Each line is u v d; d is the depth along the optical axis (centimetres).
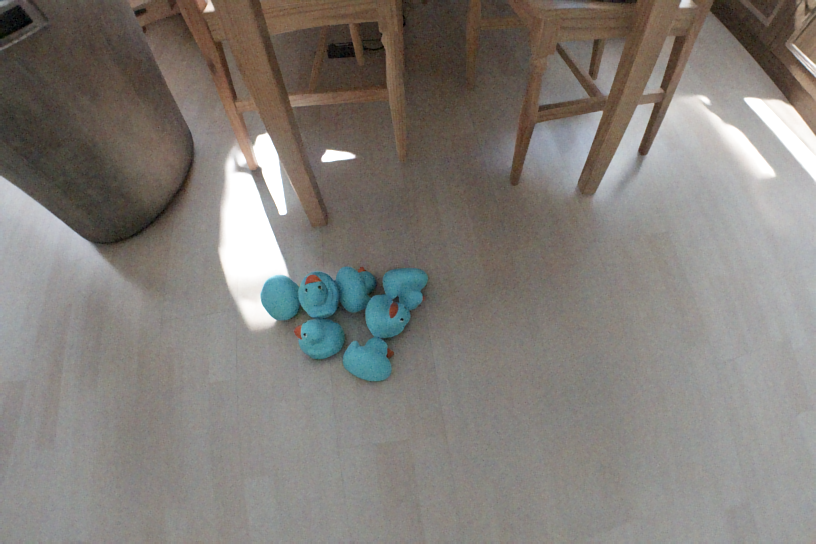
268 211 95.6
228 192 98.6
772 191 95.7
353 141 104.0
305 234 92.4
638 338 79.7
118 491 66.9
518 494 68.0
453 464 70.9
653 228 90.9
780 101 113.8
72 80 56.1
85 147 66.0
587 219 92.2
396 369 78.9
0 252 94.6
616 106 70.6
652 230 90.6
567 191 95.7
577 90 111.4
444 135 104.0
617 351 78.8
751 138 104.7
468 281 86.4
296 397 76.8
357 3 62.9
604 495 66.8
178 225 95.0
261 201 96.9
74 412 74.0
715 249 88.0
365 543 64.8
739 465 66.1
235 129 87.9
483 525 65.9
